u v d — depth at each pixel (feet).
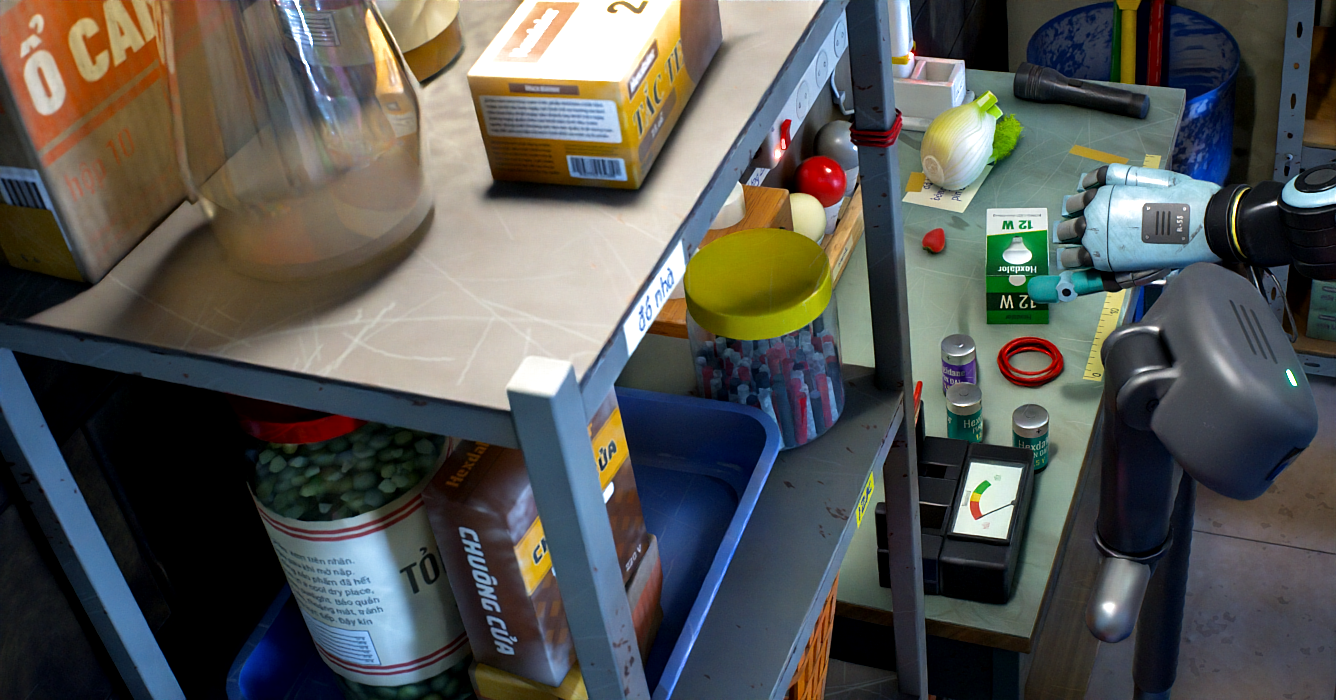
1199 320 2.955
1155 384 2.958
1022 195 6.052
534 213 2.293
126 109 2.308
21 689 2.724
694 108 2.448
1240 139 9.212
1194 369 2.916
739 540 3.050
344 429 2.563
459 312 2.139
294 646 3.094
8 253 2.371
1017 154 6.266
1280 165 7.848
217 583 3.212
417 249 2.268
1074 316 5.469
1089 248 4.489
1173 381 2.953
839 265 5.794
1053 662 6.613
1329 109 7.906
